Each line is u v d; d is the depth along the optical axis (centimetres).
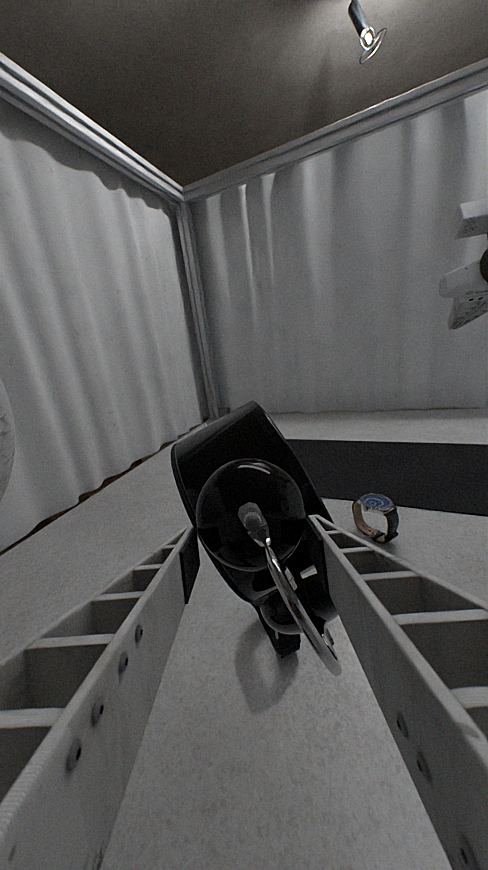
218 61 110.2
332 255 91.8
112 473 76.9
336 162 83.9
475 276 31.4
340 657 27.6
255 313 105.7
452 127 72.9
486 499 46.2
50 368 61.6
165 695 26.7
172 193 91.5
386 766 20.6
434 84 67.7
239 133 150.4
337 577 7.6
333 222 89.0
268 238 96.3
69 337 66.4
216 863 17.8
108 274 74.9
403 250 83.5
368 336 93.2
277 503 10.3
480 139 71.7
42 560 47.7
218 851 18.2
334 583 8.0
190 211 100.8
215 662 28.8
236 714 24.6
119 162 74.6
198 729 24.0
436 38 114.6
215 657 29.2
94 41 97.1
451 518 43.5
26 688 5.2
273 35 103.8
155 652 6.5
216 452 13.6
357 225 85.4
